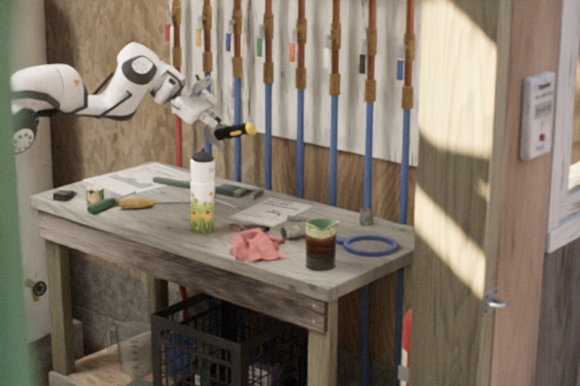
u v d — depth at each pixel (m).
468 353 2.055
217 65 3.667
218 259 3.005
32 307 4.085
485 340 2.047
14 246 0.203
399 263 3.008
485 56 1.903
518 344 2.147
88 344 4.440
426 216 2.048
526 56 1.962
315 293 2.818
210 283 3.061
